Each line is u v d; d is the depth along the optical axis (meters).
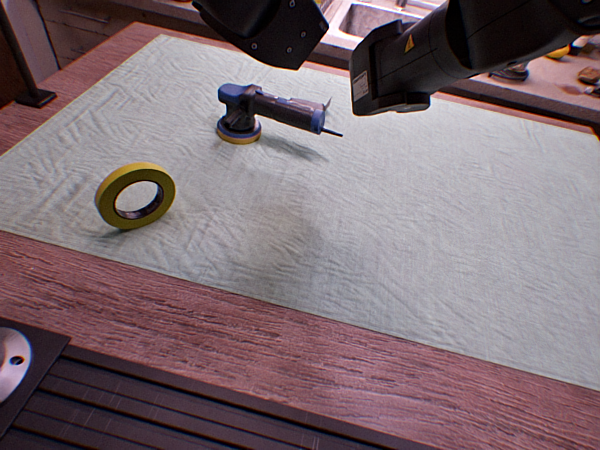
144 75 0.986
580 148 1.031
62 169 0.715
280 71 1.103
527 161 0.951
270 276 0.614
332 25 1.293
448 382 0.535
